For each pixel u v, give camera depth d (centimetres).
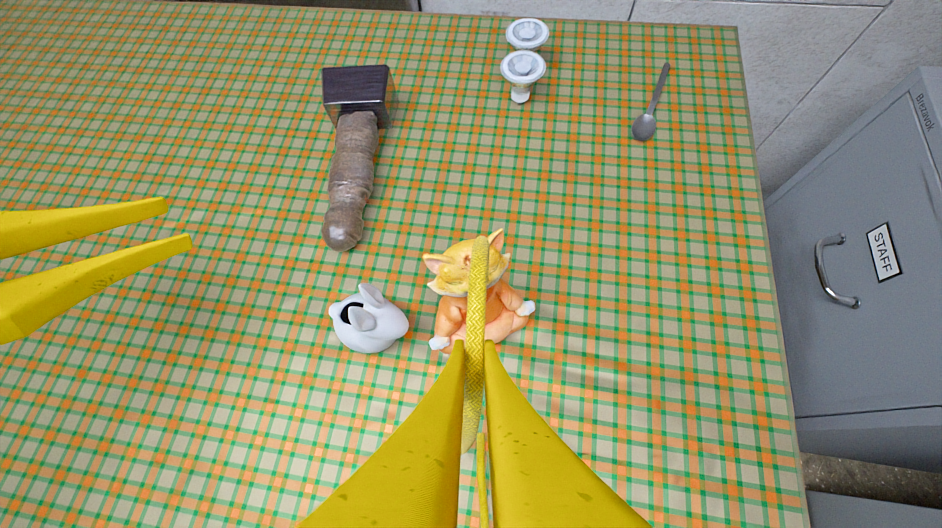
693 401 35.6
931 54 66.3
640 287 40.0
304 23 59.2
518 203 44.7
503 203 44.9
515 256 42.2
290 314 41.4
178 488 35.7
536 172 46.2
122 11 63.3
